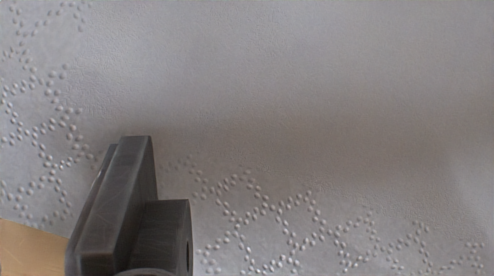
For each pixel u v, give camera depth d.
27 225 0.140
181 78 0.139
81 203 0.141
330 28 0.141
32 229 0.141
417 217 0.150
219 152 0.143
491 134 0.149
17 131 0.137
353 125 0.145
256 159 0.144
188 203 0.116
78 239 0.090
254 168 0.144
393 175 0.148
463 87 0.147
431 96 0.146
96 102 0.138
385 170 0.148
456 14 0.144
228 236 0.146
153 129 0.140
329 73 0.143
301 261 0.149
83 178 0.140
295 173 0.145
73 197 0.140
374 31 0.142
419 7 0.143
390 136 0.147
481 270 0.154
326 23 0.141
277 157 0.144
